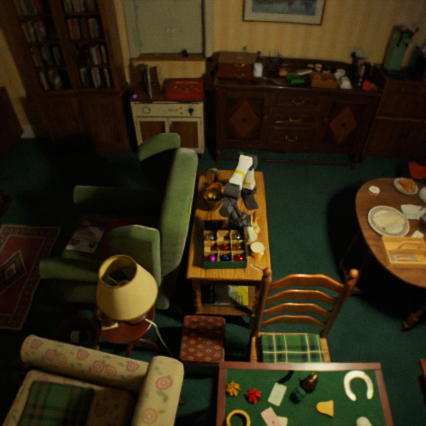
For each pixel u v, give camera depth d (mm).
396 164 3596
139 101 3110
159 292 2052
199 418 1897
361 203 2146
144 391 1217
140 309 1519
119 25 3016
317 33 2965
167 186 1798
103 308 1518
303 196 3232
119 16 2952
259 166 3553
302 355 1676
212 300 2209
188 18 3038
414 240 1888
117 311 1489
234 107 3100
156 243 1592
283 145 3371
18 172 3546
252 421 1302
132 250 1655
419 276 1743
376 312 2363
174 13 3005
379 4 2712
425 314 2329
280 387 1397
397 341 2196
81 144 3652
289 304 1624
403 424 1822
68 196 3261
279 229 2944
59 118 3411
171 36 3189
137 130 3366
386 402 1327
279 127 3218
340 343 2210
